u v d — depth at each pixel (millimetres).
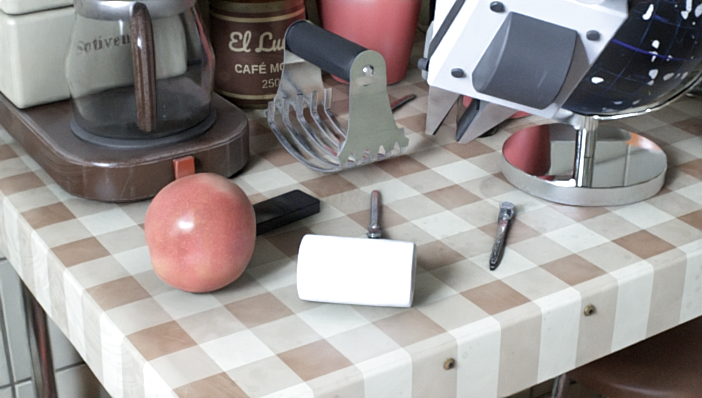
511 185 976
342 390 724
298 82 1053
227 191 788
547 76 516
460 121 645
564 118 980
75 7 934
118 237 893
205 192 780
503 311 795
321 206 941
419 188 971
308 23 1021
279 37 1105
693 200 950
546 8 506
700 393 1228
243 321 784
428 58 572
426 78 586
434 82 562
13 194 963
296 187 973
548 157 985
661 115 1120
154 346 756
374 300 784
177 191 785
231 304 804
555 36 512
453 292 818
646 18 841
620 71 865
